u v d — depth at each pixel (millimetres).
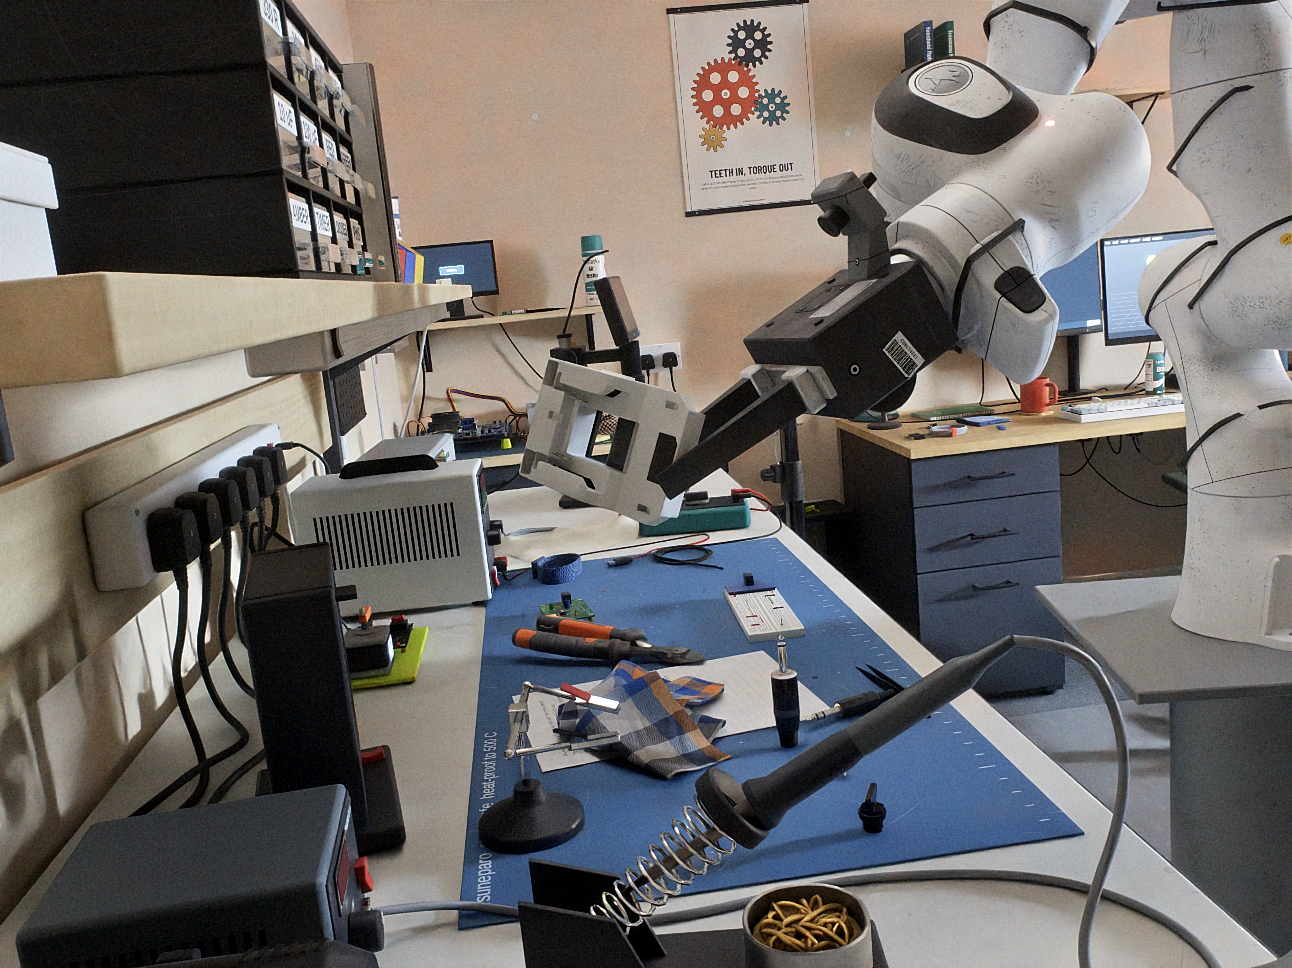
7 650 710
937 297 666
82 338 210
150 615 1082
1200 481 1102
